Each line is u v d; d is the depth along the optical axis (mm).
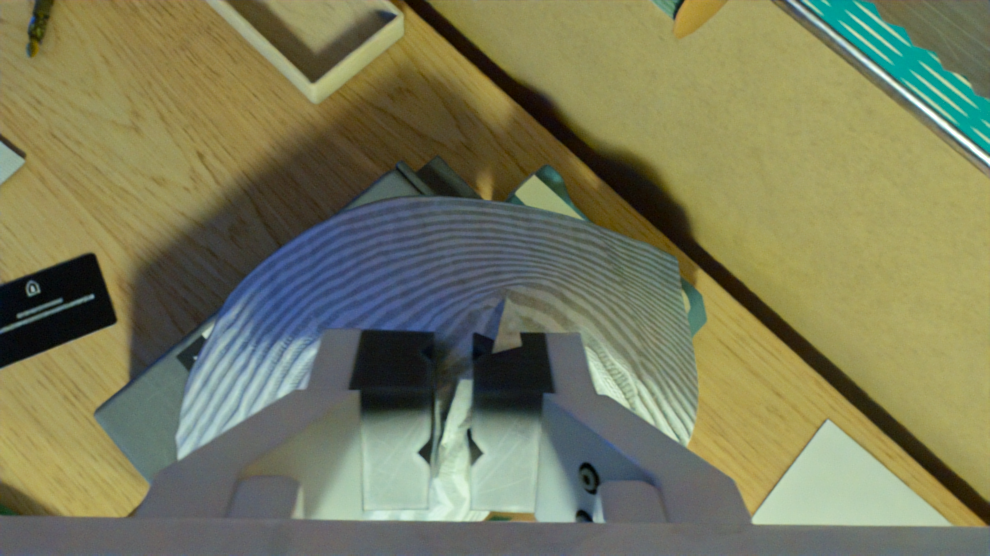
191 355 492
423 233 156
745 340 590
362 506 104
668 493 81
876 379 579
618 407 96
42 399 542
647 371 135
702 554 64
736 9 429
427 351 108
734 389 578
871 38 239
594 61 559
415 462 103
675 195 603
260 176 600
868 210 463
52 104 605
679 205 609
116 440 476
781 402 578
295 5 641
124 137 602
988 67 213
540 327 120
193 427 174
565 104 628
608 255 168
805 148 466
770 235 551
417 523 67
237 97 618
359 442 100
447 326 116
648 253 178
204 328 498
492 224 162
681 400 142
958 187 404
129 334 559
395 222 162
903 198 437
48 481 527
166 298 568
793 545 65
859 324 548
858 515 557
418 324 124
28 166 589
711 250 621
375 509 105
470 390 104
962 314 467
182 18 635
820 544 65
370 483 104
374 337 109
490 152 620
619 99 569
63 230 577
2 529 64
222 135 608
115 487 528
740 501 81
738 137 503
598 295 140
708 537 66
